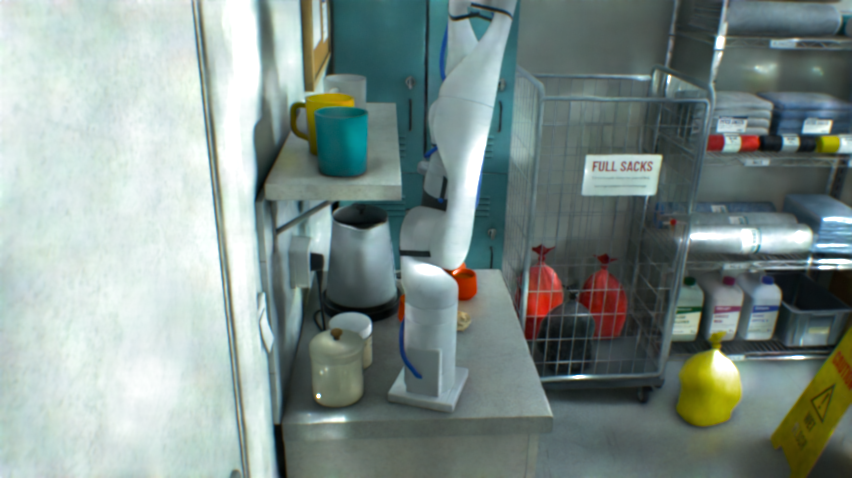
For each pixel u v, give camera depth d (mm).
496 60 1086
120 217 489
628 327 3053
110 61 472
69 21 411
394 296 1532
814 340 2904
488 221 2476
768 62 2837
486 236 2499
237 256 826
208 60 706
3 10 340
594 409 2718
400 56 2220
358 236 1424
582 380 2662
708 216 2796
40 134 376
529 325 2872
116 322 481
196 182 686
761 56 2824
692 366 2621
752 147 2530
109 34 471
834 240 2756
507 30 1090
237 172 810
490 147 2368
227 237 785
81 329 425
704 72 2828
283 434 1174
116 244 481
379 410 1207
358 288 1463
